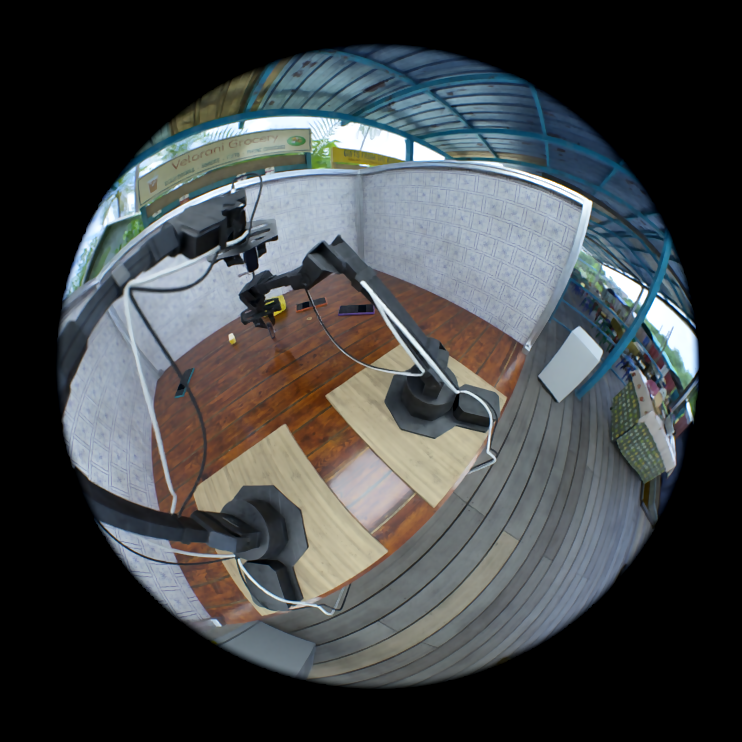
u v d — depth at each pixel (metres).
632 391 0.668
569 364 1.091
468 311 0.778
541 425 1.178
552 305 0.437
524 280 0.497
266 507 0.247
